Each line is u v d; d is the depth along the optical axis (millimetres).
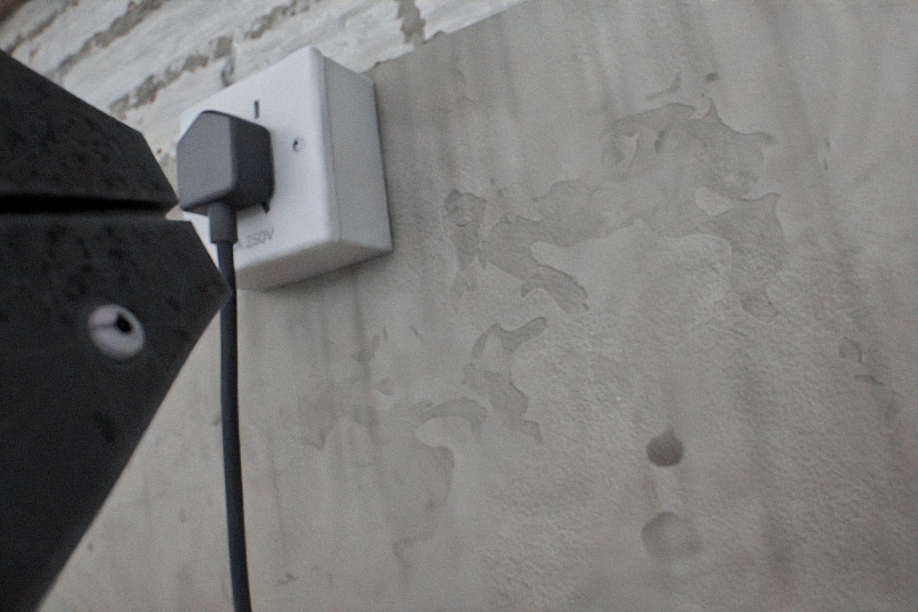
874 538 199
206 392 342
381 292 297
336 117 279
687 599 222
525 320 264
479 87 287
